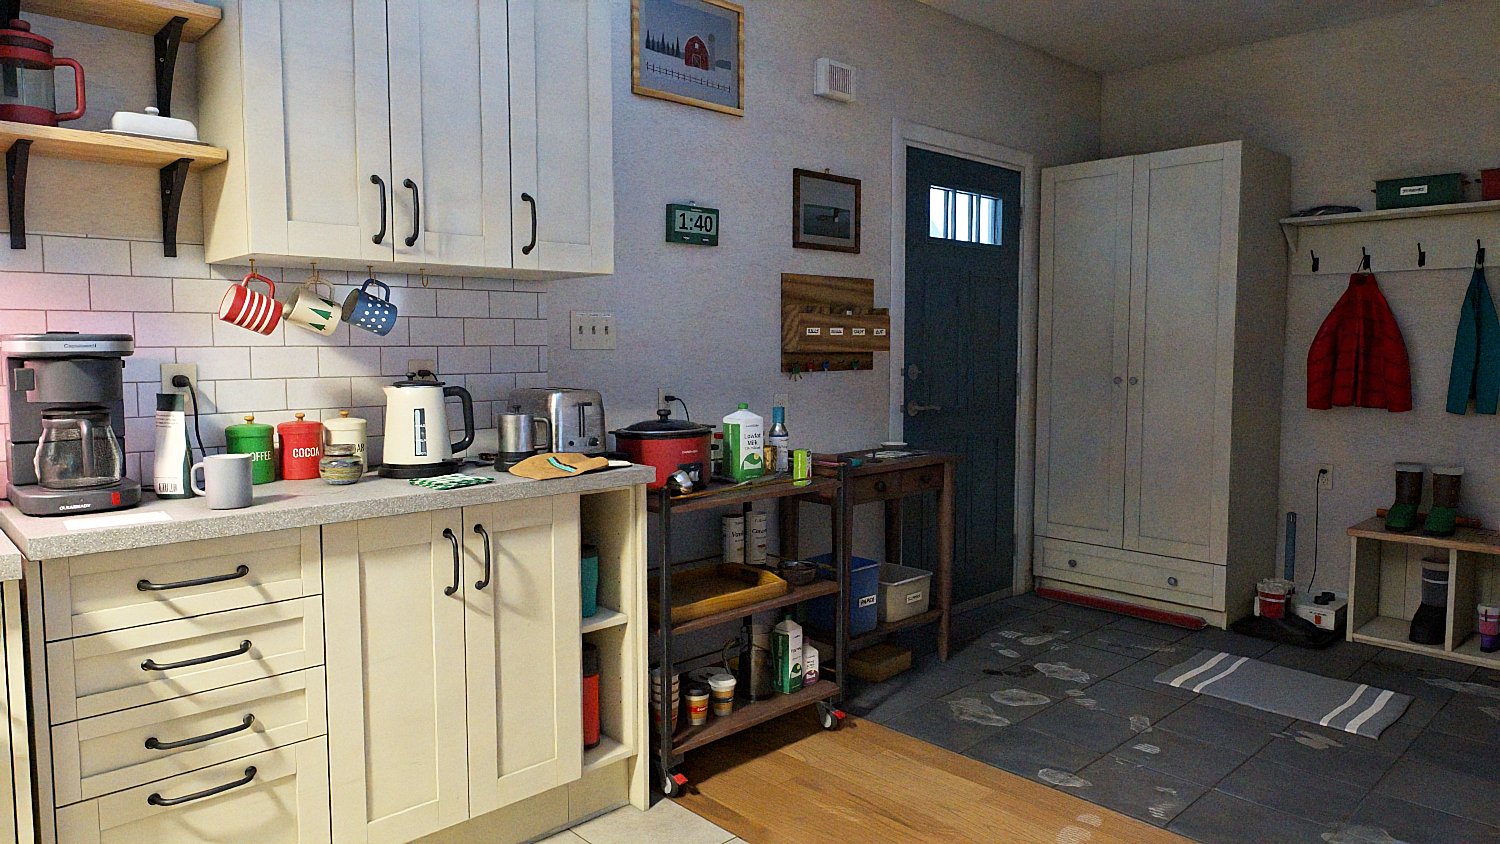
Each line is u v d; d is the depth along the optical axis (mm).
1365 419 4159
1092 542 4458
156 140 1871
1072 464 4520
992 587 4482
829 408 3620
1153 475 4241
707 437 2779
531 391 2483
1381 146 4065
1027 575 4675
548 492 2200
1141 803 2536
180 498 1913
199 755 1763
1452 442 3938
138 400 2069
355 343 2381
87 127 1983
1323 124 4218
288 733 1870
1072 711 3169
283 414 2274
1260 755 2833
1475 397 3869
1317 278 4266
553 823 2381
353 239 2033
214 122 2028
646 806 2500
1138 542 4299
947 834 2377
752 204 3291
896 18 3772
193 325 2133
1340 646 3842
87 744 1648
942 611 3647
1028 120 4476
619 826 2419
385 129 2067
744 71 3233
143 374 2072
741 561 3109
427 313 2506
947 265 4101
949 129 4052
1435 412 3975
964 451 4263
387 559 1996
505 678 2202
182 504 1854
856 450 3742
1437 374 3963
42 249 1940
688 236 3060
